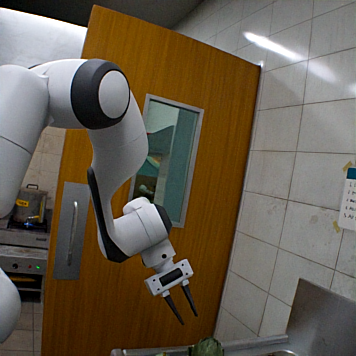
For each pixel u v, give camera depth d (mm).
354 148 1014
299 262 1174
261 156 1479
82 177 1250
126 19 1246
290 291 1189
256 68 1564
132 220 738
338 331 930
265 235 1377
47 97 413
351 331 886
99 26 1202
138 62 1294
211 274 1582
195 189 1484
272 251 1321
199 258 1538
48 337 1249
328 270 1043
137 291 1412
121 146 580
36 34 2342
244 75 1535
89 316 1323
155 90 1342
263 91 1523
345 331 906
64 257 1249
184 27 2611
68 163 1219
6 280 322
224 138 1523
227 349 999
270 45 1508
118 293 1372
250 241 1465
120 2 2548
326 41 1169
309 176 1192
